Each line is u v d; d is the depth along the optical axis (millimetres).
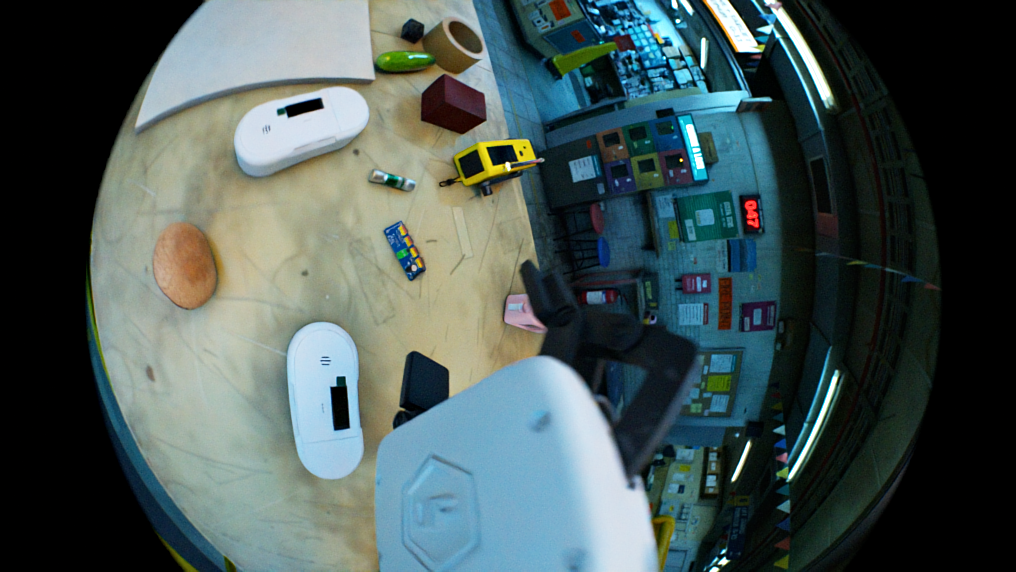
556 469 50
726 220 1796
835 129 447
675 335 70
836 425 693
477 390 80
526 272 123
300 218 179
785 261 1524
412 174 277
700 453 4881
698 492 3861
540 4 1882
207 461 78
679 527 3259
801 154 1098
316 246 193
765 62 903
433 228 304
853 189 524
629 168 1920
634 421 64
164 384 60
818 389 941
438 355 303
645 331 79
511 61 2099
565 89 3241
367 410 224
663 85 3620
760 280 1730
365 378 227
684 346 66
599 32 2093
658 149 1725
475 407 76
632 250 2415
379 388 238
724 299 1994
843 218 643
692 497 3816
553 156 2274
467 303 345
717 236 1890
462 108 274
